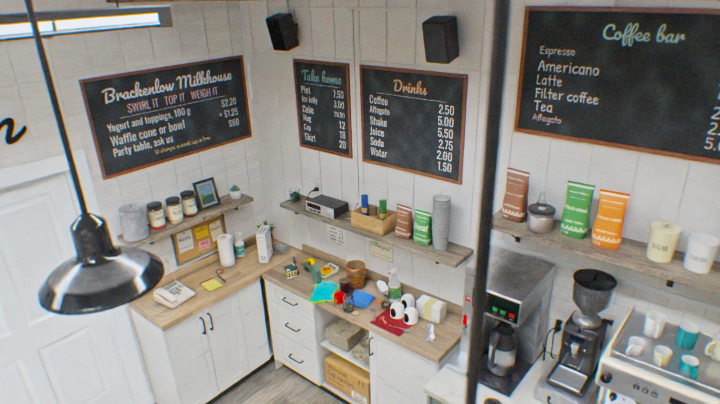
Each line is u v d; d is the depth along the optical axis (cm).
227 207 367.6
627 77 216.5
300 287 359.4
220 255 385.8
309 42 329.3
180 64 333.5
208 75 352.6
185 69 338.0
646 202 229.6
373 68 301.6
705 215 215.7
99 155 306.9
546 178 257.6
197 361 354.3
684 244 225.1
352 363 369.0
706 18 191.7
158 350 341.0
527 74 244.1
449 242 309.2
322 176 365.0
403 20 279.0
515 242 281.1
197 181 367.7
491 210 50.7
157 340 335.7
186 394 352.8
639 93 215.6
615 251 228.7
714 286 200.7
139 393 370.8
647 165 224.1
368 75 306.8
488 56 254.7
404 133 304.2
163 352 336.1
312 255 401.0
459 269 313.1
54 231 306.1
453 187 295.4
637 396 206.8
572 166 246.1
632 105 218.9
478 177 282.3
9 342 300.3
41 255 303.2
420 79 284.2
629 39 211.0
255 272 379.9
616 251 228.7
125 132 316.8
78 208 310.4
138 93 317.1
